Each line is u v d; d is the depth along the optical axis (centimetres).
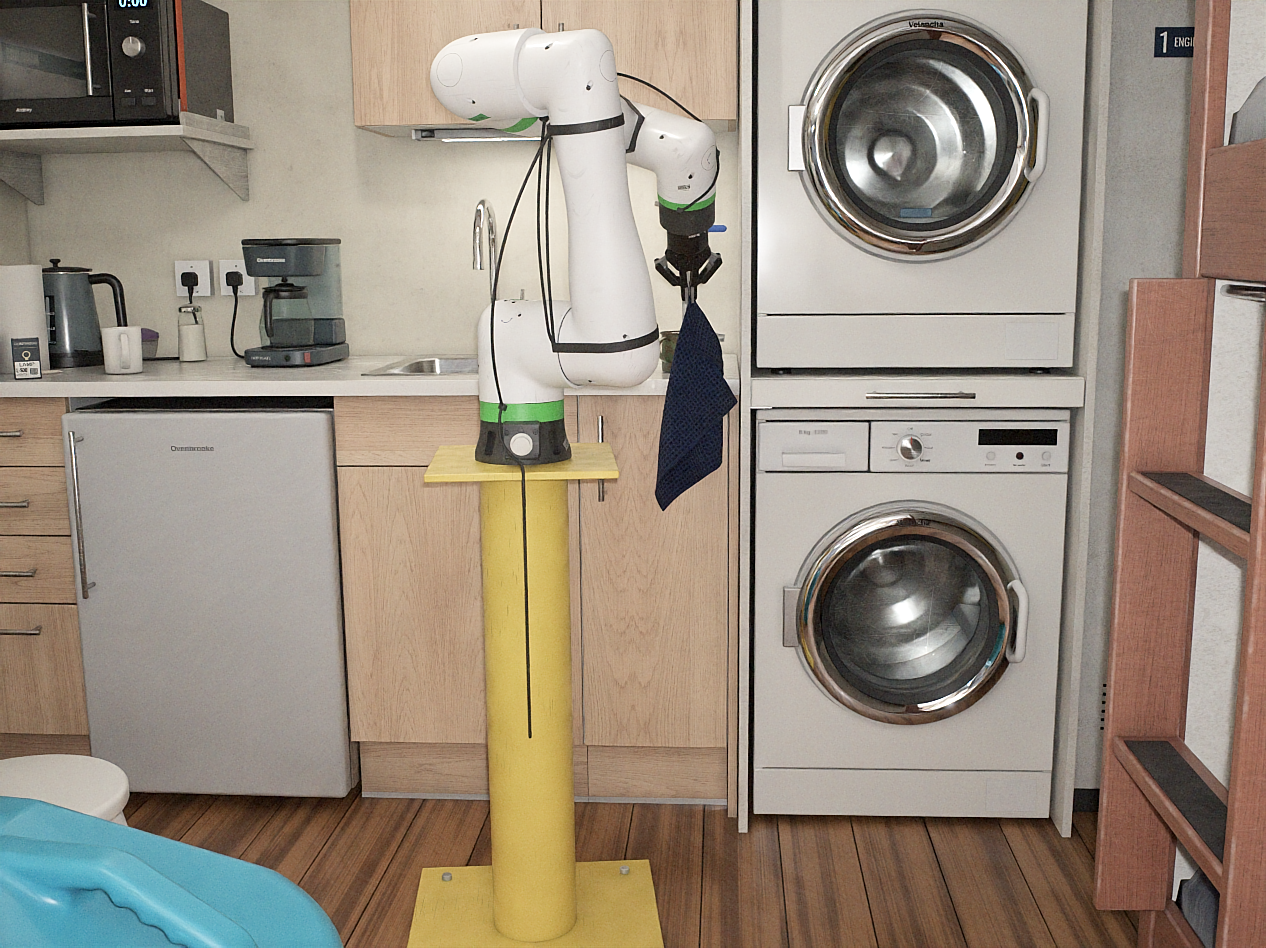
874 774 262.0
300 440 255.4
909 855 249.6
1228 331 141.6
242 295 312.2
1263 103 127.4
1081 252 243.6
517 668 209.0
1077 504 246.5
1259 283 140.5
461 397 255.8
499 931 220.1
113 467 259.0
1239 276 127.3
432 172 304.1
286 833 261.4
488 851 253.2
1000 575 248.2
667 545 258.3
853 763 261.7
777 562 255.5
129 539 261.4
